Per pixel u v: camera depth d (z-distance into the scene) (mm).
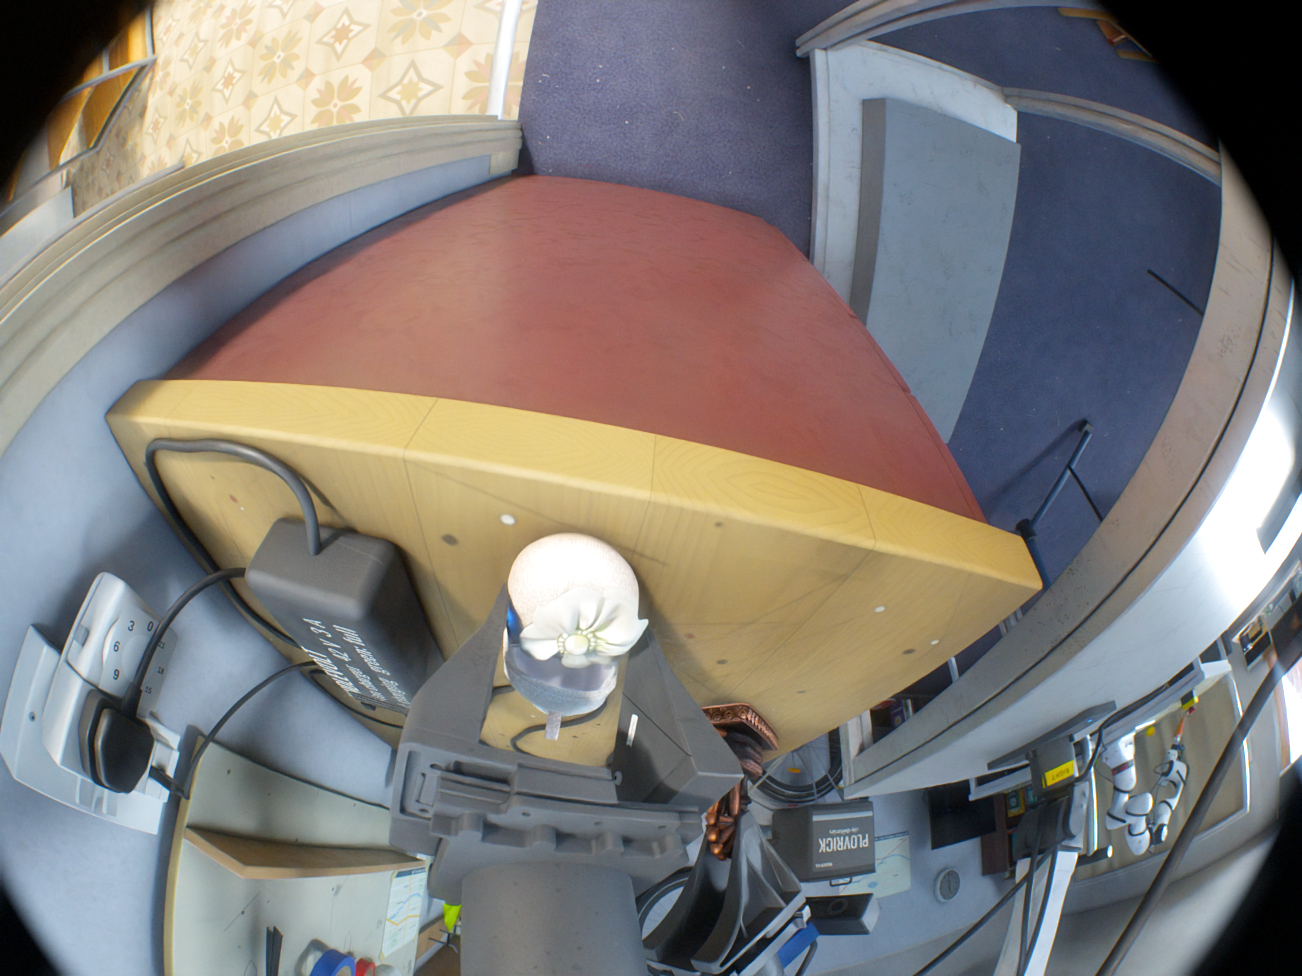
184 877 148
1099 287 560
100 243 70
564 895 96
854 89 391
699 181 686
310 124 518
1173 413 86
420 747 98
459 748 102
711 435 194
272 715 356
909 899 1807
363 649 182
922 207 463
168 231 118
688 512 153
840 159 503
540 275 287
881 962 1511
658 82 526
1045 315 697
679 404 205
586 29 435
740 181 674
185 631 231
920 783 472
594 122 602
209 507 181
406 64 457
